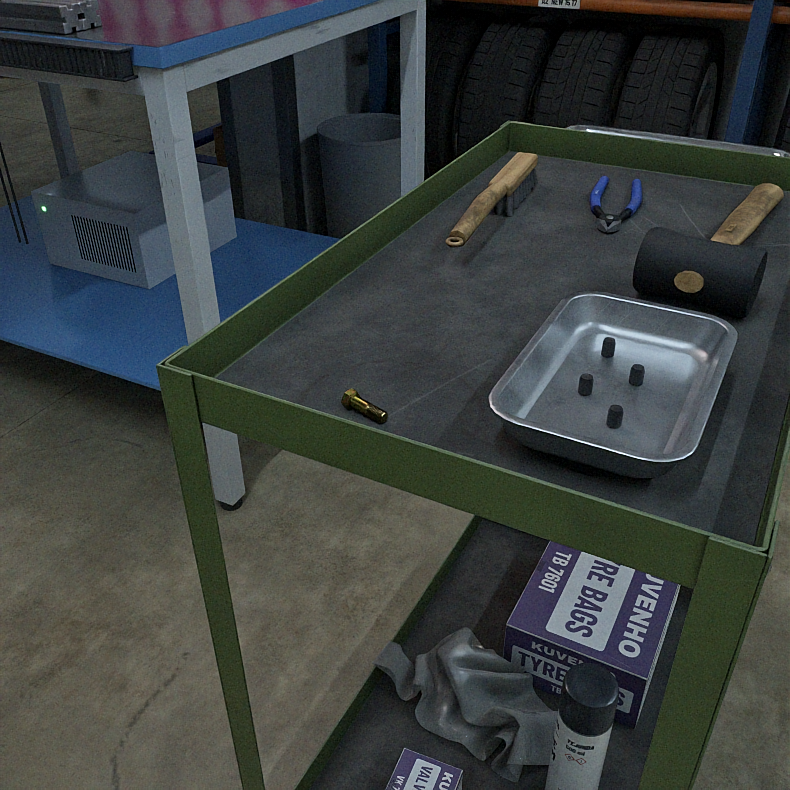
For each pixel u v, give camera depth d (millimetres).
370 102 2606
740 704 1316
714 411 611
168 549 1623
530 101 2465
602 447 509
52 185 2108
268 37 1416
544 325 637
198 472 646
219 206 2215
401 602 1502
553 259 835
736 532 504
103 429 1960
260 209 2642
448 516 1691
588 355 651
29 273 2139
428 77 2498
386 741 1134
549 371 629
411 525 1671
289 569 1574
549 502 491
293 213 2582
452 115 2542
